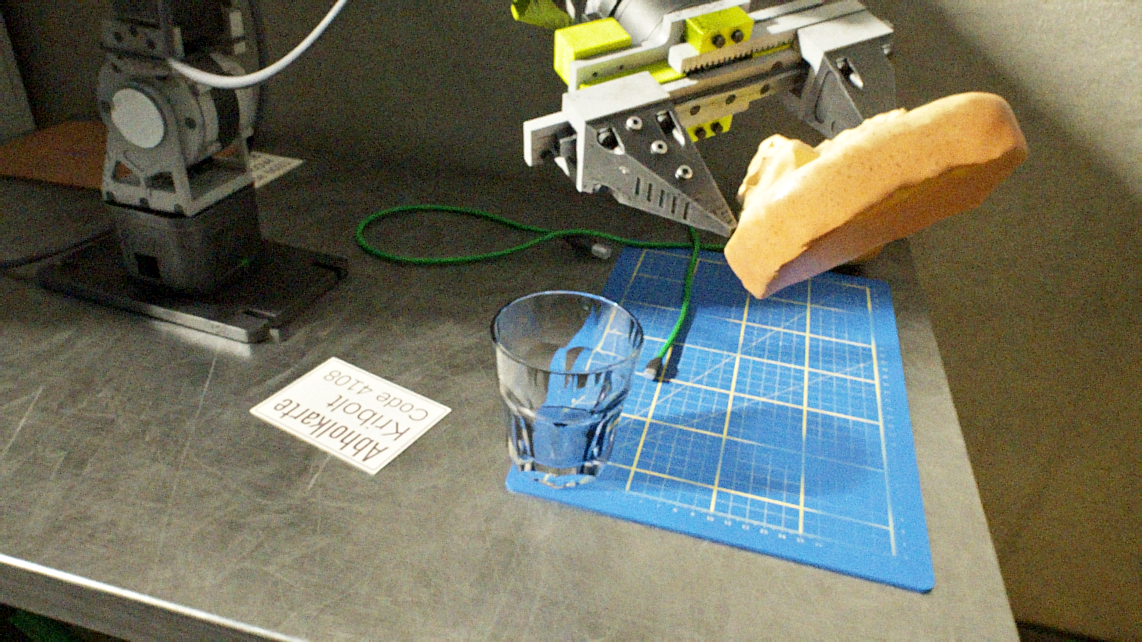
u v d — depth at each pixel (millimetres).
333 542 419
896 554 431
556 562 416
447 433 500
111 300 603
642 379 558
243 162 620
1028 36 712
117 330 579
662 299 658
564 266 704
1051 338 846
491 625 381
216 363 550
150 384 526
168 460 465
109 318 592
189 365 547
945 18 722
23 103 993
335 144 951
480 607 389
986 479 953
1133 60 701
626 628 383
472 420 512
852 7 389
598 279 686
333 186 830
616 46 362
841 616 396
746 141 824
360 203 796
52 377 527
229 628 374
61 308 600
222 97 554
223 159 624
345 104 921
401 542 422
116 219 589
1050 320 836
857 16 386
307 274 643
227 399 517
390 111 911
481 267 693
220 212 595
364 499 447
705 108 371
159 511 431
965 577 422
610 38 362
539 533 432
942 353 886
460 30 842
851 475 484
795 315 647
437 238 738
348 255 699
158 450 472
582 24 406
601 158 339
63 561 399
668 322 627
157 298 598
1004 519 975
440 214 784
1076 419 885
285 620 377
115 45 515
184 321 585
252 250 642
